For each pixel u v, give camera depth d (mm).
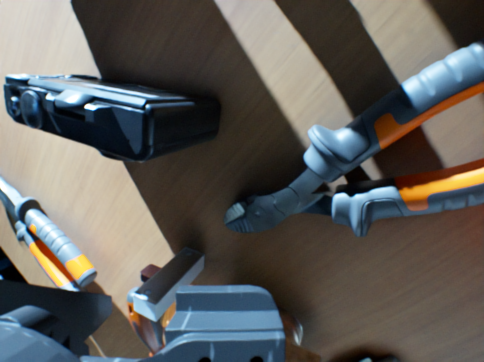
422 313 150
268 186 164
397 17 115
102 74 186
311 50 133
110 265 249
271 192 152
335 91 135
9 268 2049
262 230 160
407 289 150
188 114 128
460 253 133
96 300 127
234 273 194
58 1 183
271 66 143
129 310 219
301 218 162
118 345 294
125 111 106
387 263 150
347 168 122
